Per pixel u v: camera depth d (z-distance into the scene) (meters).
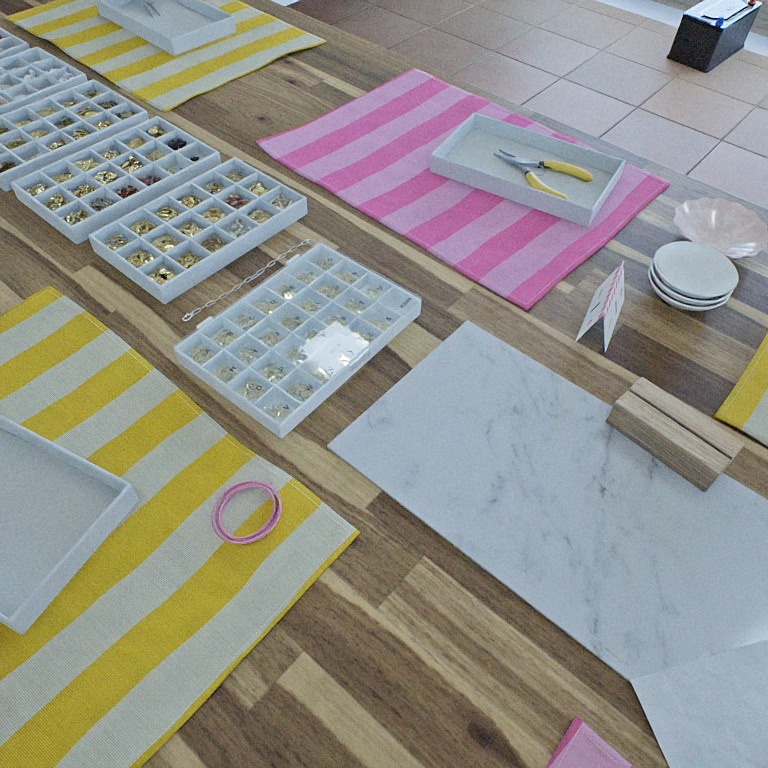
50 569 0.491
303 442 0.575
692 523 0.533
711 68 2.671
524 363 0.637
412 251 0.743
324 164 0.845
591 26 2.914
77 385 0.607
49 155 0.807
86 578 0.491
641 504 0.542
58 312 0.664
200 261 0.688
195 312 0.672
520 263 0.733
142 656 0.457
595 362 0.644
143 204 0.773
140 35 1.056
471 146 0.875
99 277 0.701
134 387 0.606
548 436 0.583
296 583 0.492
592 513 0.536
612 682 0.456
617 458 0.570
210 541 0.513
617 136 2.334
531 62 2.677
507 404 0.604
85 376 0.613
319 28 1.102
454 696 0.448
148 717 0.432
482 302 0.694
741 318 0.690
